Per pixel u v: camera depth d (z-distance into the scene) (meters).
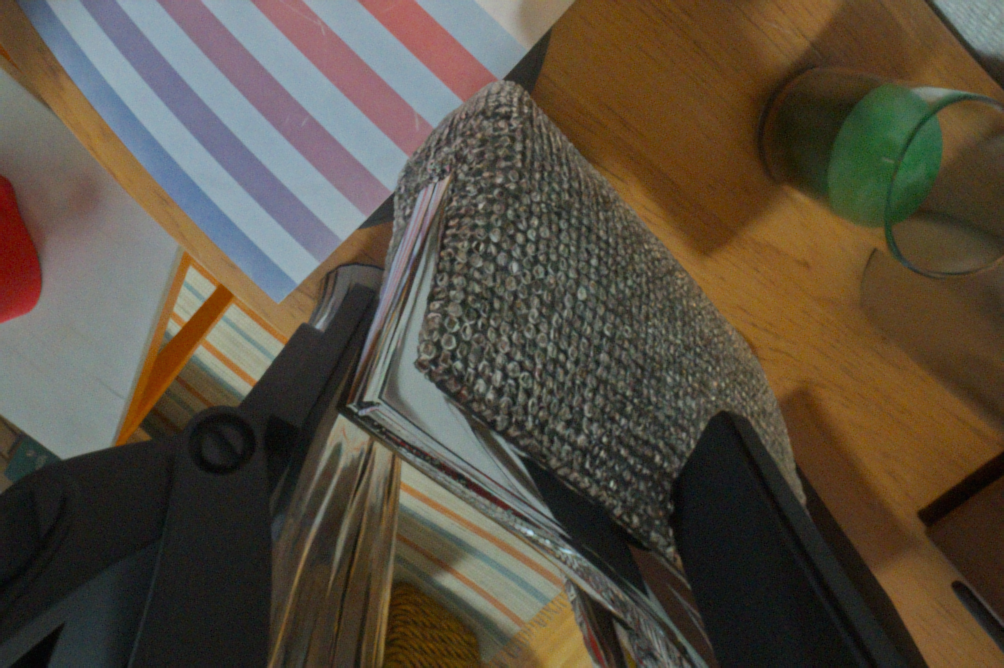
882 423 0.209
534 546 0.059
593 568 0.054
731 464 0.062
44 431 0.318
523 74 0.222
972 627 0.207
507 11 0.219
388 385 0.056
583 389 0.077
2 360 0.321
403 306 0.072
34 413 0.319
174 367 0.444
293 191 0.229
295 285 0.229
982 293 0.154
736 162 0.217
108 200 0.305
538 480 0.060
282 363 0.067
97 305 0.309
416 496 0.820
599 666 0.059
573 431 0.069
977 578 0.190
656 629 0.055
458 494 0.059
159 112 0.234
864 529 0.211
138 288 0.305
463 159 0.118
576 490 0.063
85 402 0.313
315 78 0.227
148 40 0.235
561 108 0.225
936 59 0.206
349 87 0.226
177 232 0.242
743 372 0.116
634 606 0.055
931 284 0.171
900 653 0.170
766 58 0.216
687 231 0.220
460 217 0.094
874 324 0.202
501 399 0.065
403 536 0.824
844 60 0.212
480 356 0.070
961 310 0.156
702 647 0.059
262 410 0.057
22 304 0.298
